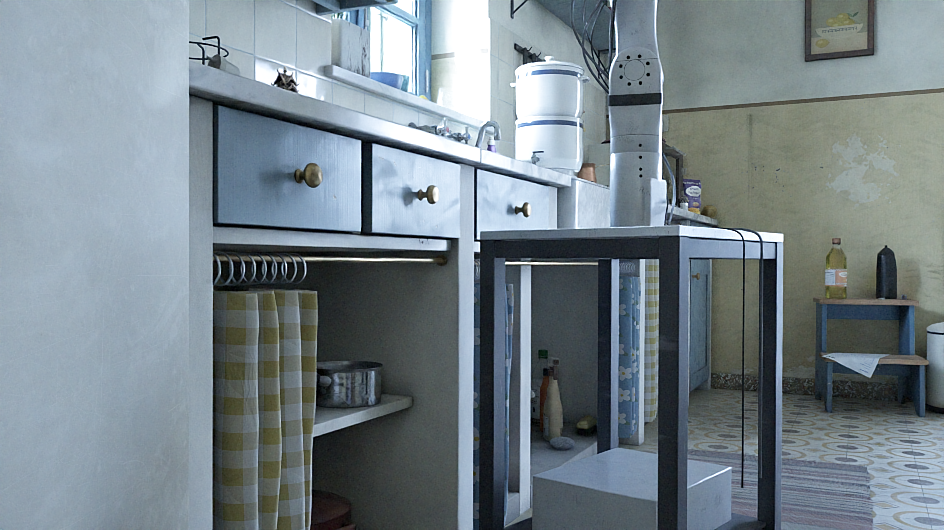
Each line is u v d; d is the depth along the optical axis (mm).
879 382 3819
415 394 1613
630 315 2675
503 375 1446
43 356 536
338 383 1475
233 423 1023
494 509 1430
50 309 545
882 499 2199
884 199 3805
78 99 586
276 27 1939
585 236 1301
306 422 1143
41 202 532
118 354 660
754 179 4058
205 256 968
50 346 545
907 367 3546
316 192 1155
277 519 1109
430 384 1598
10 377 495
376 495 1655
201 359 963
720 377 4129
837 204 3893
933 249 3718
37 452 528
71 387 577
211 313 977
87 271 602
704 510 1432
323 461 1712
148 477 729
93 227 612
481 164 1605
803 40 3954
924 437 2991
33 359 523
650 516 1302
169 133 782
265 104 1017
